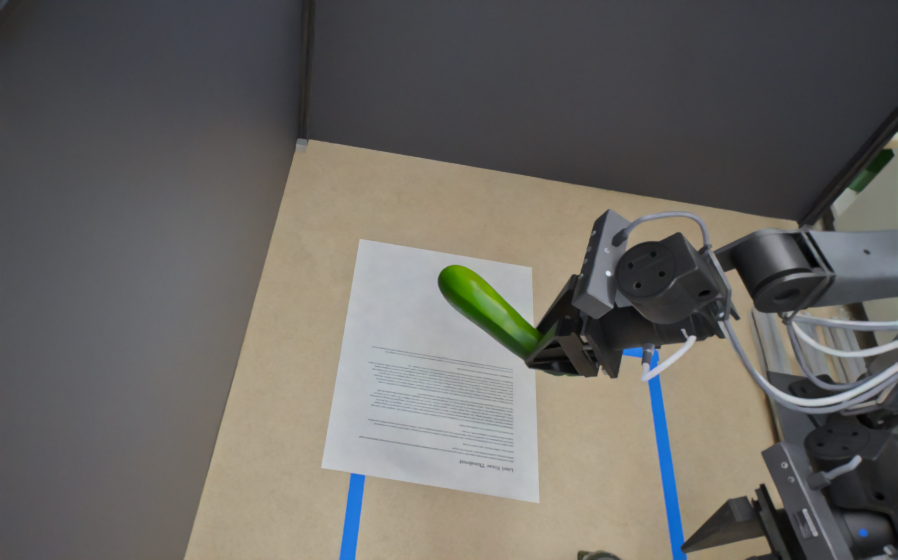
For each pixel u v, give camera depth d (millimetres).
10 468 348
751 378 1118
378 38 1153
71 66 342
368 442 978
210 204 689
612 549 926
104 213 416
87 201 388
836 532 654
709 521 777
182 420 723
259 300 1102
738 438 1049
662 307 641
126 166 440
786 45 1078
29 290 337
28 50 300
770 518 728
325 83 1235
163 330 592
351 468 952
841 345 1142
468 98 1223
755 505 741
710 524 775
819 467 691
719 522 764
